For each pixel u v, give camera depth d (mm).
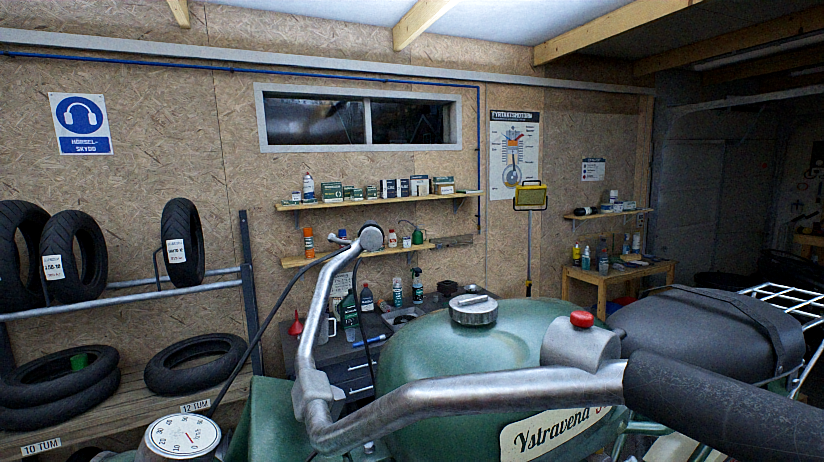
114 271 1876
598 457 429
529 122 2871
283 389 393
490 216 2840
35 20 1626
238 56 1941
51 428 1477
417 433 324
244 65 1993
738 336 518
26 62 1633
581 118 3102
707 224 4147
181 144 1922
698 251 4171
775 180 4639
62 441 1480
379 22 2219
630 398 165
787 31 2331
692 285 4219
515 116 2805
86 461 1679
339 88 2220
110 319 1897
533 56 2801
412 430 328
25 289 1390
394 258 2540
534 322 398
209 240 2040
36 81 1655
